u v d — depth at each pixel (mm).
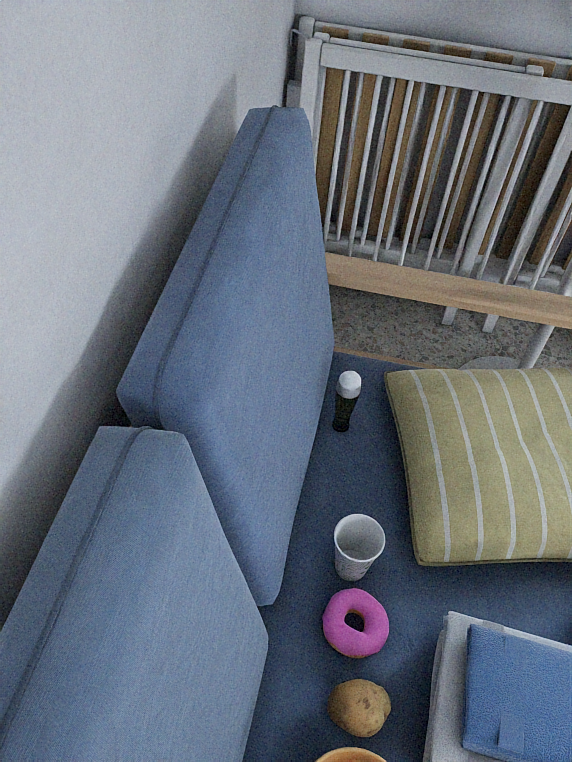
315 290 1105
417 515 1109
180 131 891
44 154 551
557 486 1101
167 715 609
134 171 755
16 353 569
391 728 970
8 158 500
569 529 1079
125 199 745
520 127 1547
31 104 517
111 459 605
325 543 1142
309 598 1082
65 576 534
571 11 1446
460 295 1295
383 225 1769
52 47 531
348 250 1843
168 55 791
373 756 829
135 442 617
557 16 1459
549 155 1636
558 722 839
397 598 1090
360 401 1342
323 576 1104
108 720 503
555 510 1081
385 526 1173
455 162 1605
